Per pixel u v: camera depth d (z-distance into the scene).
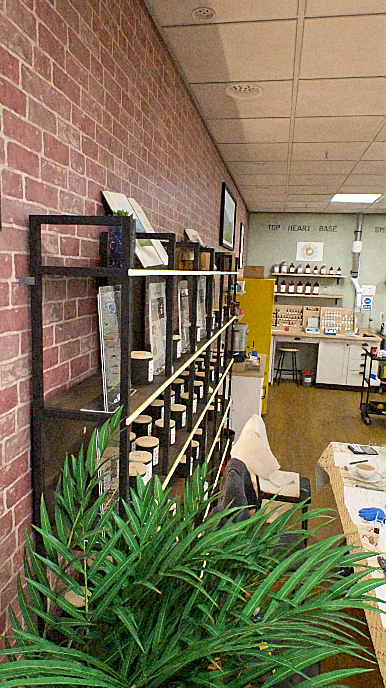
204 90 2.600
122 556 0.875
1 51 0.931
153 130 2.006
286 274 7.578
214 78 2.433
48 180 1.150
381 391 7.210
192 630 0.717
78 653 0.545
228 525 0.868
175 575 0.670
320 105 2.762
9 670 0.433
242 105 2.812
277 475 3.128
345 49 2.067
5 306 1.005
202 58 2.209
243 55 2.162
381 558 1.768
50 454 1.212
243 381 4.489
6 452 1.048
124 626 0.795
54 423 1.222
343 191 5.549
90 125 1.370
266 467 2.792
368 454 2.832
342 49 2.068
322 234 7.566
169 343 1.482
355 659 2.208
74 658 0.787
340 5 1.732
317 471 3.081
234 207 5.339
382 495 2.310
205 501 0.916
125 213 1.215
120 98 1.594
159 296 1.622
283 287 7.666
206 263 2.531
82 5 1.266
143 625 0.816
